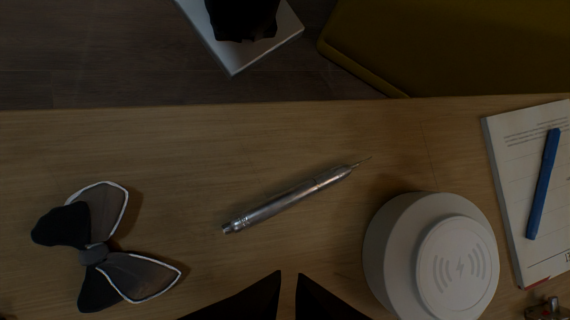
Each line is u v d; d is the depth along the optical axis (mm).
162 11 919
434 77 906
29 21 817
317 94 1053
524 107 320
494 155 295
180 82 922
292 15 232
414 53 846
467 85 876
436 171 281
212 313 54
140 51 894
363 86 1110
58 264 191
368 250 240
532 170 308
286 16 231
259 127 235
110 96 863
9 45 800
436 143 283
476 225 225
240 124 230
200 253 216
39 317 187
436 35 750
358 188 257
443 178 283
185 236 214
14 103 796
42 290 188
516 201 299
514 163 301
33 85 811
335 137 253
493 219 298
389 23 780
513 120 304
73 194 180
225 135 226
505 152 298
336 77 1079
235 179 227
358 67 1030
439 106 287
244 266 225
